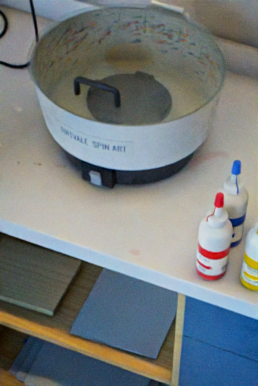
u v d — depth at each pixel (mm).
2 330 2129
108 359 1676
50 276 1769
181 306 1413
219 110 1526
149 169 1349
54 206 1347
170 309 1752
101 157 1296
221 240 1194
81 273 1804
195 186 1400
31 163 1404
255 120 1517
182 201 1376
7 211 1332
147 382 2008
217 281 1276
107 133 1241
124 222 1337
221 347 1433
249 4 1487
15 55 1580
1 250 1803
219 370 1495
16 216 1327
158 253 1302
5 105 1490
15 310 1729
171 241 1319
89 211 1346
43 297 1733
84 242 1304
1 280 1752
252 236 1188
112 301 1753
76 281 1789
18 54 1583
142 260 1291
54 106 1249
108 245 1304
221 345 1428
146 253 1300
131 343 1691
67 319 1725
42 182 1378
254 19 1507
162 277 1284
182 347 1480
